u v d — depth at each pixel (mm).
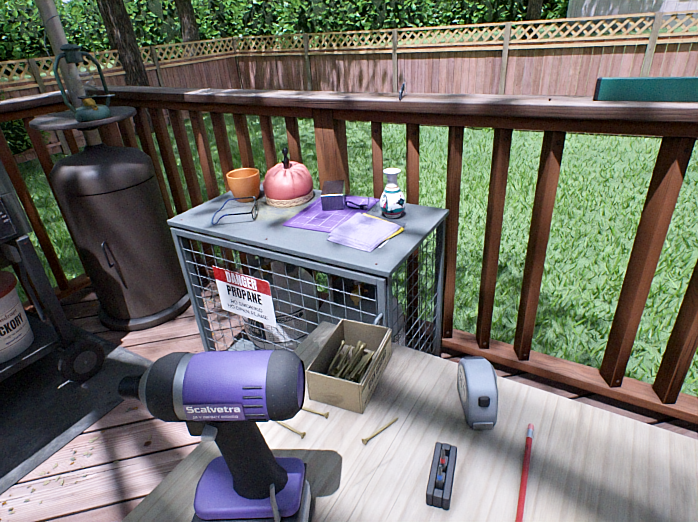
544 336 2782
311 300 1743
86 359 1850
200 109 1954
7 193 1567
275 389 370
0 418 1729
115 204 1903
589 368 1634
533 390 644
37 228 2217
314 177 5980
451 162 1481
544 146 1352
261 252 1377
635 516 484
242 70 10930
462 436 583
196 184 2276
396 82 9043
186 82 9795
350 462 561
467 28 7989
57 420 1698
